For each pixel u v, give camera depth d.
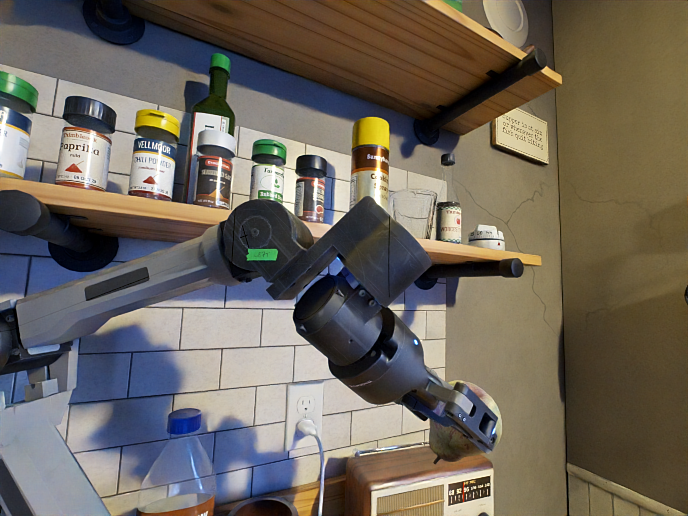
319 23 0.498
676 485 0.742
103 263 0.455
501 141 0.887
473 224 0.836
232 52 0.571
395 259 0.233
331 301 0.237
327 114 0.654
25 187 0.275
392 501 0.480
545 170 1.014
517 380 0.873
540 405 0.913
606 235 0.913
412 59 0.567
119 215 0.316
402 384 0.258
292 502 0.534
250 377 0.542
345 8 0.470
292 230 0.240
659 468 0.771
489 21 0.932
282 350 0.572
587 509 0.894
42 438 0.288
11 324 0.280
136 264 0.266
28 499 0.257
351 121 0.680
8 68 0.424
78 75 0.462
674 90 0.805
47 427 0.298
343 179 0.658
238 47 0.555
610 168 0.917
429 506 0.501
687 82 0.784
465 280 0.806
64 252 0.434
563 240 1.015
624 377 0.848
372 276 0.234
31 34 0.440
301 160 0.458
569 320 0.980
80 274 0.445
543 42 1.068
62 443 0.298
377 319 0.259
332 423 0.607
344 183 0.658
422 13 0.473
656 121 0.833
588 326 0.933
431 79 0.618
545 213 0.996
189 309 0.506
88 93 0.464
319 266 0.269
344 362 0.254
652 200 0.828
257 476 0.536
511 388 0.859
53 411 0.308
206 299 0.520
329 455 0.599
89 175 0.334
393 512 0.478
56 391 0.322
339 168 0.655
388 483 0.488
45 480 0.267
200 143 0.395
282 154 0.424
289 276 0.248
